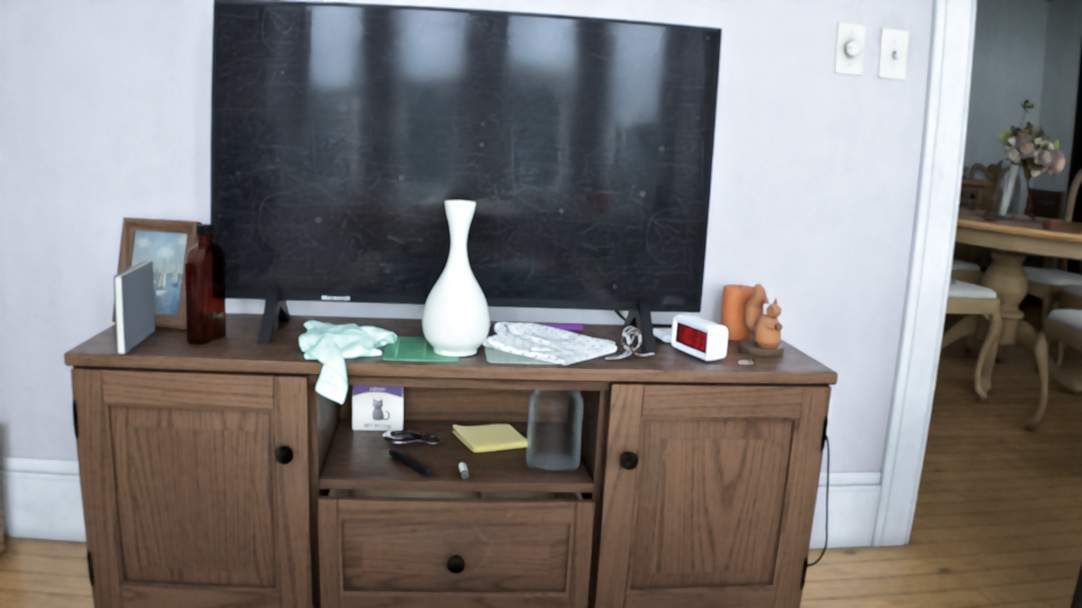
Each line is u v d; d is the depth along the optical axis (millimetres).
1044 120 6664
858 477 2062
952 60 1880
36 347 1792
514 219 1657
